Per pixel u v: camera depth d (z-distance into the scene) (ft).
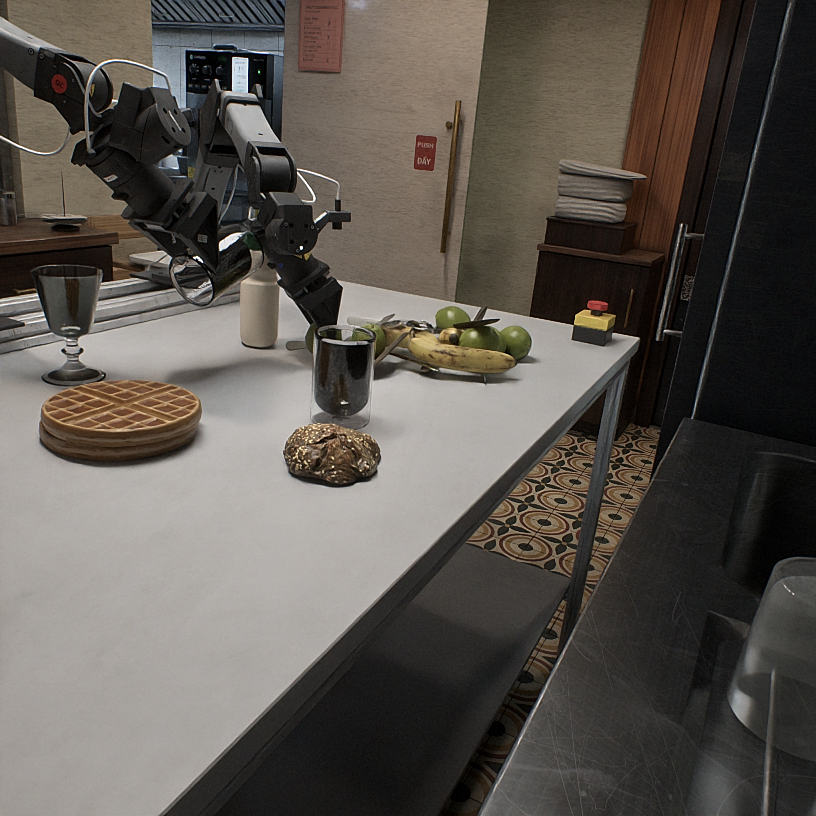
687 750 1.381
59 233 6.931
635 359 10.718
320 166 11.444
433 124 10.445
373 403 3.503
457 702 4.563
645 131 10.603
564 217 10.463
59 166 7.844
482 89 11.540
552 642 6.414
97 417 2.736
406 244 11.131
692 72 10.140
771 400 3.140
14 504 2.337
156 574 2.052
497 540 7.977
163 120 2.860
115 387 3.034
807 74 2.780
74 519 2.285
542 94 11.154
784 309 3.026
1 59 2.935
